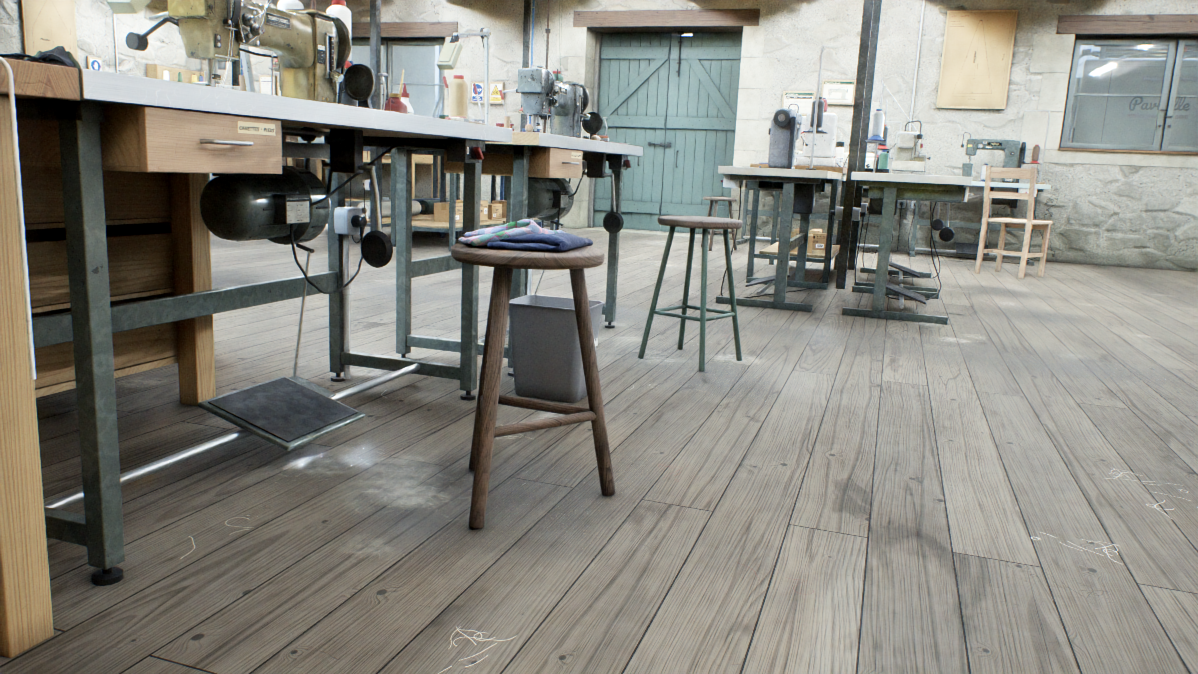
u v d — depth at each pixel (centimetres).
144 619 133.8
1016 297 577.5
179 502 178.7
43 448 206.6
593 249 180.4
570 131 359.8
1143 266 848.4
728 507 189.7
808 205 481.1
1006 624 144.5
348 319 276.9
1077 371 349.7
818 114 457.4
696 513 185.5
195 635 130.0
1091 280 710.7
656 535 173.4
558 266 167.3
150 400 250.0
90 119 130.2
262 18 194.2
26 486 121.5
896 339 402.3
